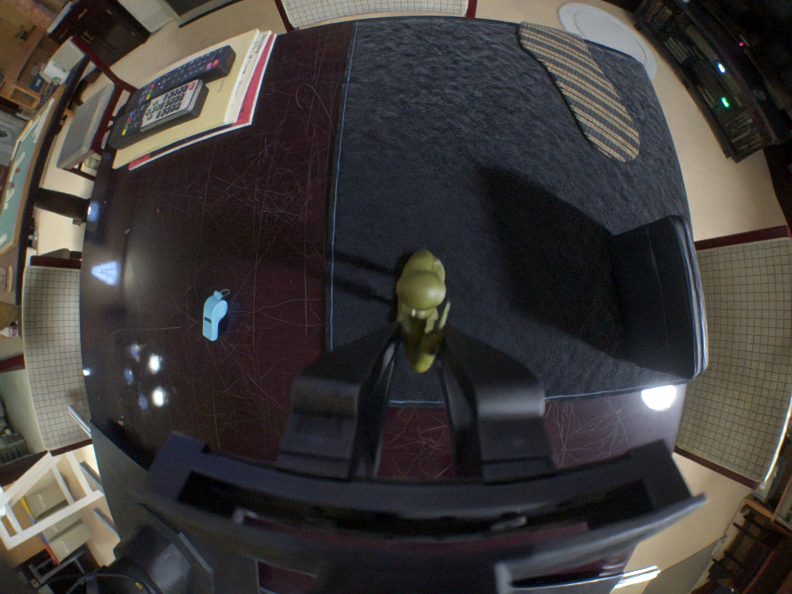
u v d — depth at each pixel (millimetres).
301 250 261
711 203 749
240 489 54
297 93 262
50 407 265
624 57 231
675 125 758
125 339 279
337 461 60
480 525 63
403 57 250
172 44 927
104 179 287
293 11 373
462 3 367
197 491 53
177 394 272
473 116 246
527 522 62
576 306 240
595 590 211
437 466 253
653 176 232
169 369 272
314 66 261
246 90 260
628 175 235
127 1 554
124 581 141
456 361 92
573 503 51
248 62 256
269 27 876
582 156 239
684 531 739
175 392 272
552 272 242
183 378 271
